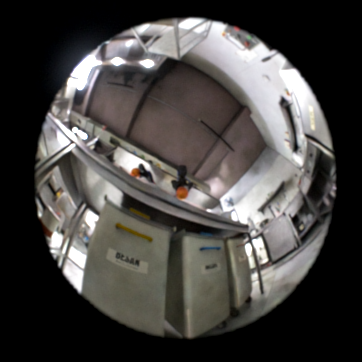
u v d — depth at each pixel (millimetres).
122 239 211
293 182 981
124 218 270
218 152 2185
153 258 228
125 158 867
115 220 238
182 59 817
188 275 231
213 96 1537
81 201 411
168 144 2271
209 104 1674
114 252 157
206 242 409
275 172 1642
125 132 1774
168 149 2350
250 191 2346
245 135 2061
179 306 106
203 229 598
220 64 609
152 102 1601
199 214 474
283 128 778
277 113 667
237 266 345
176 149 2358
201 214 475
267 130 1448
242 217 2220
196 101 1644
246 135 2057
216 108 1721
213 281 230
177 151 2391
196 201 1267
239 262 379
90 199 445
